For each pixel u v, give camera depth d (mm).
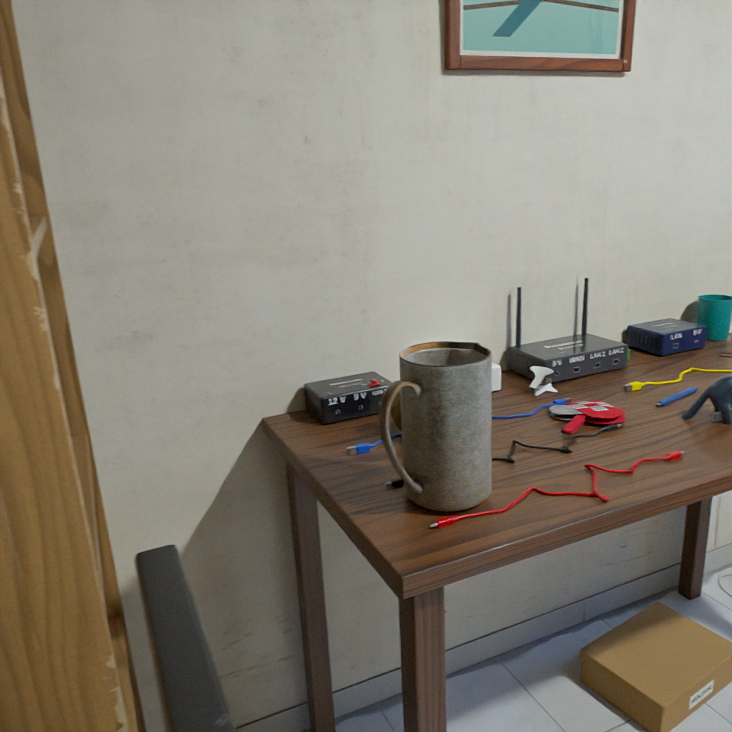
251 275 1170
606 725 1438
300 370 1254
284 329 1220
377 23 1149
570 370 1348
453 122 1255
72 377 1070
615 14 1331
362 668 1501
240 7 1053
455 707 1509
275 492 1297
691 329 1495
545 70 1299
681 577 1838
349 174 1197
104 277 1072
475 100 1262
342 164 1187
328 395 1178
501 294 1399
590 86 1360
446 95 1235
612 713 1469
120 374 1120
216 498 1249
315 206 1186
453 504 851
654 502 881
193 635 330
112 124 1021
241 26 1061
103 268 1068
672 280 1594
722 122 1533
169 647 322
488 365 824
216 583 1294
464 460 834
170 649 321
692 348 1510
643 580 1824
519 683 1568
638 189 1480
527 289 1424
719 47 1474
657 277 1571
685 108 1478
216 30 1048
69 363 1063
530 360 1360
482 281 1371
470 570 776
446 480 841
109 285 1078
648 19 1377
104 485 1156
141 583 376
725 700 1485
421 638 809
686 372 1370
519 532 814
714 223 1604
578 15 1297
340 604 1430
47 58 964
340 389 1207
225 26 1051
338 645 1456
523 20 1252
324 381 1257
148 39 1012
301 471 1048
